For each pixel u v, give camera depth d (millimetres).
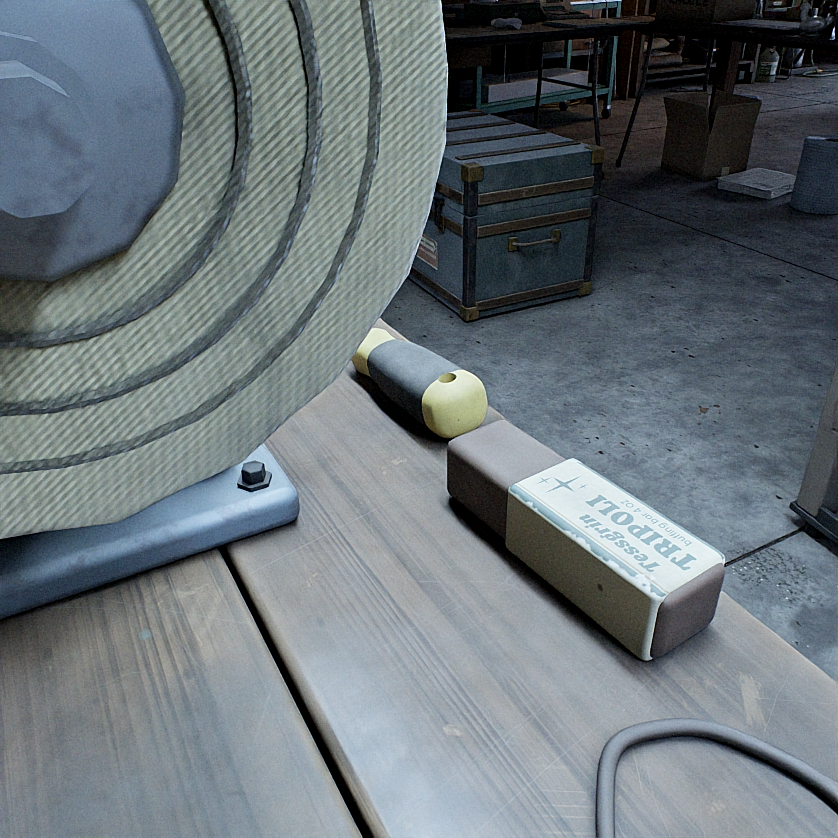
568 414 2109
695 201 3804
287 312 146
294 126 133
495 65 6328
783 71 7254
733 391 2202
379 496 348
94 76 112
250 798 225
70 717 250
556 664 265
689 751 236
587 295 2815
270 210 137
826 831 214
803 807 220
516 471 309
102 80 112
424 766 233
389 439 388
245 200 135
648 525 278
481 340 2509
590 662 266
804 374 2282
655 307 2714
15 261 118
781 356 2382
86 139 93
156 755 238
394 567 308
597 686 257
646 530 275
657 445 1973
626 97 6222
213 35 121
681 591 253
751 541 1654
